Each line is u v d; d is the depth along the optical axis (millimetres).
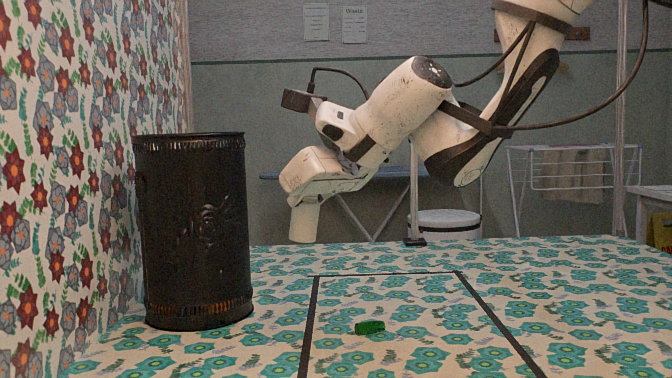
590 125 3419
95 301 980
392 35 3320
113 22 1103
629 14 3350
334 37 3311
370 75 3343
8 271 723
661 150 3451
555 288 1192
